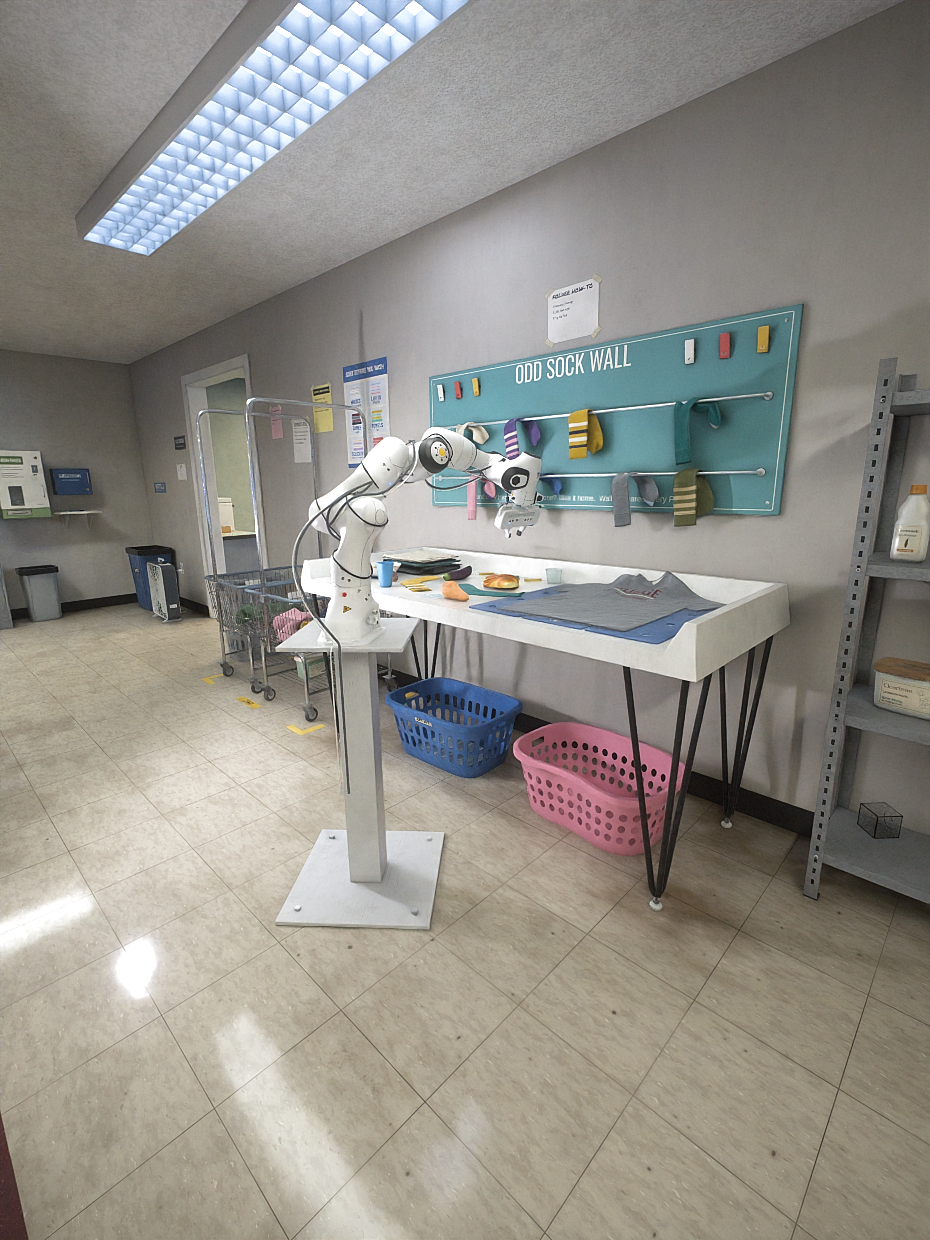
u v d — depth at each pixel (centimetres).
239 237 286.0
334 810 221.8
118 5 146.9
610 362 219.9
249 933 161.6
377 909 168.4
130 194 224.4
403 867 186.6
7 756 269.6
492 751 247.0
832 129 163.1
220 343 438.6
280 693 346.0
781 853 193.1
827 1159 106.4
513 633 176.3
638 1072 122.4
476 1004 138.8
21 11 148.4
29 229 274.2
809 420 179.4
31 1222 98.7
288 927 163.6
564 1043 128.9
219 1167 106.3
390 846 197.4
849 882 178.9
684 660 139.3
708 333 193.7
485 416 267.5
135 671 390.3
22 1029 133.9
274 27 142.4
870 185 159.5
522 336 247.7
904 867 161.6
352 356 330.7
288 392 384.4
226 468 669.5
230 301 386.1
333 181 234.0
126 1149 109.4
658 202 199.2
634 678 239.0
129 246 273.8
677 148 192.0
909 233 155.6
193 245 294.9
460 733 235.7
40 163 218.3
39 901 175.1
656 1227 97.0
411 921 163.6
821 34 159.5
